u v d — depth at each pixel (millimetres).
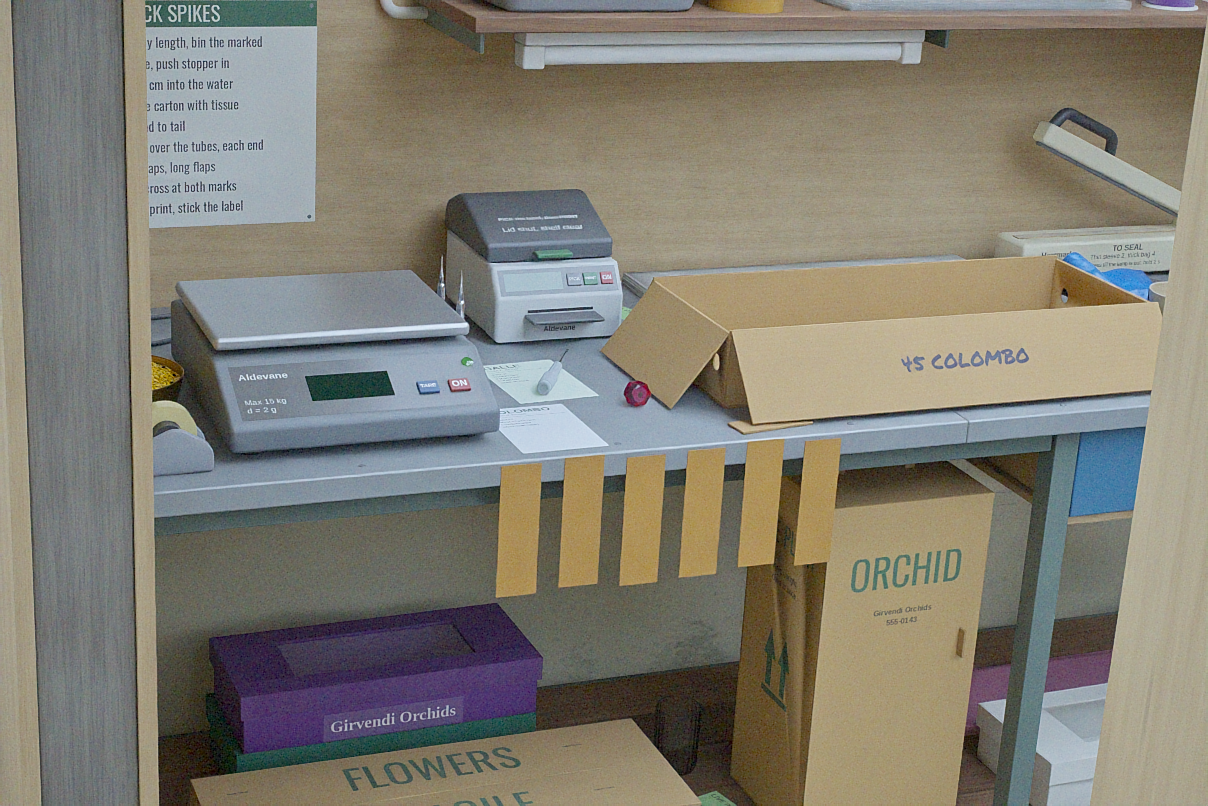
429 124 2843
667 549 3297
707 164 3022
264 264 2820
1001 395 2576
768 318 2773
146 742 1399
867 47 2807
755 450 2422
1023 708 2748
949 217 3208
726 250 3080
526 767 2750
